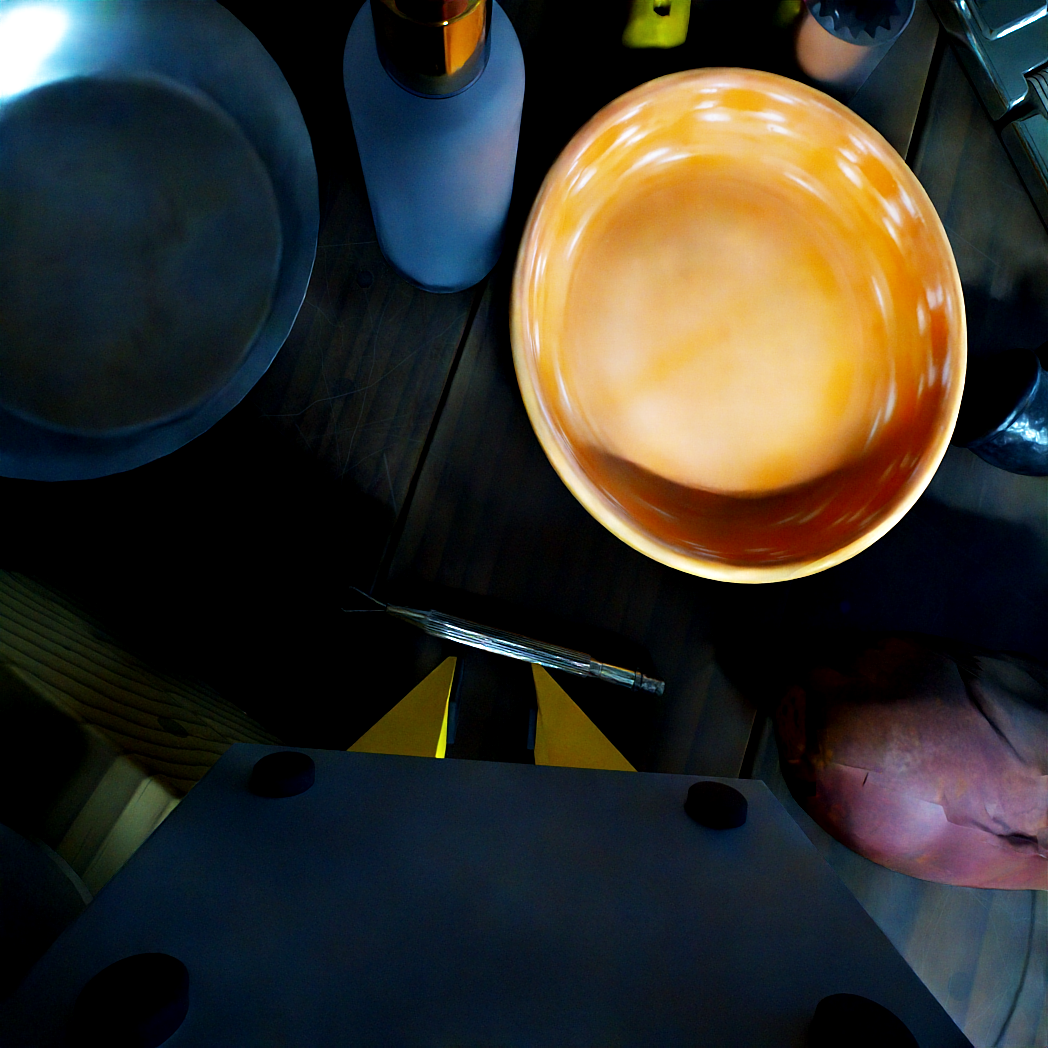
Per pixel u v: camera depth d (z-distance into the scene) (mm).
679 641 232
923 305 229
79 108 218
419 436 230
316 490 226
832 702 184
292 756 67
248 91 210
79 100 218
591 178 227
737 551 218
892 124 257
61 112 218
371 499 227
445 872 54
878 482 224
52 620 176
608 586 232
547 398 216
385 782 67
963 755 174
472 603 227
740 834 64
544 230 216
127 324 214
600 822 64
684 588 234
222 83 214
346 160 236
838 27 229
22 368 210
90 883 139
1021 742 180
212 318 216
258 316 217
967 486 247
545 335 224
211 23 202
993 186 258
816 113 225
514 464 232
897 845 182
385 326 232
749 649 234
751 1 256
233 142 222
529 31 247
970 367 251
